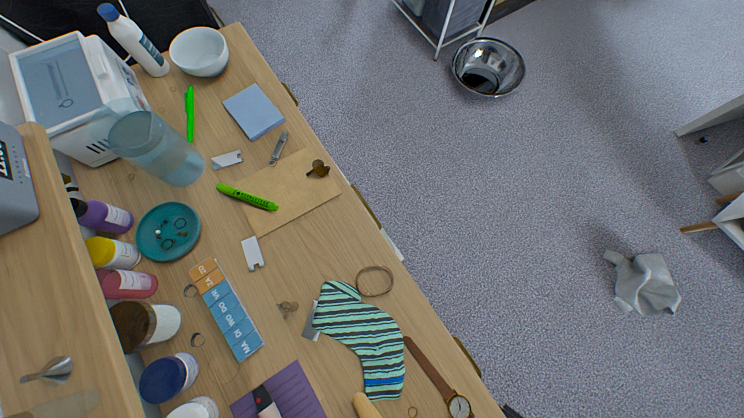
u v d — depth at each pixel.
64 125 0.444
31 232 0.334
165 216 0.510
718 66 1.632
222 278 0.461
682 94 1.564
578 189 1.371
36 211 0.333
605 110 1.519
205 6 0.780
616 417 1.078
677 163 1.427
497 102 1.521
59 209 0.343
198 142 0.564
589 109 1.519
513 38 1.666
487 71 1.584
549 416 1.074
